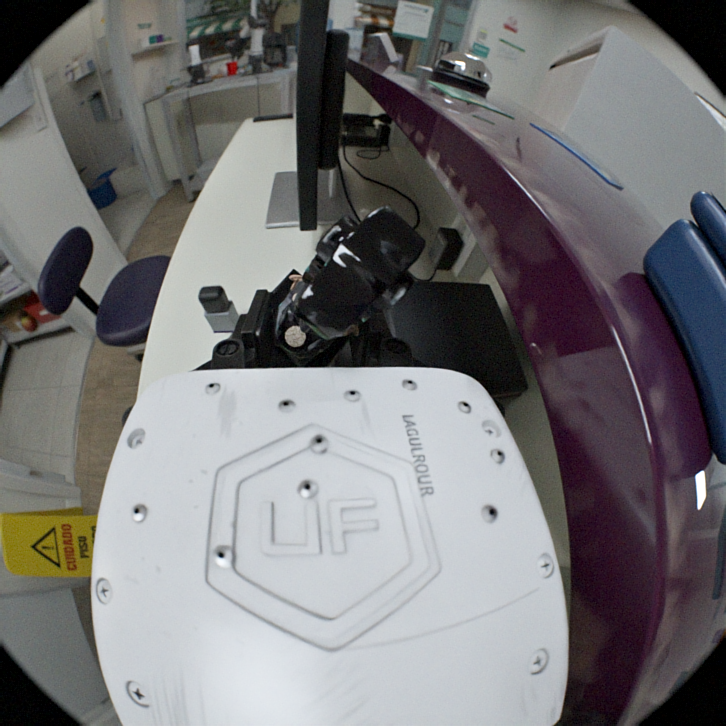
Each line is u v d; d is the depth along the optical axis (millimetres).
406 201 569
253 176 568
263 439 52
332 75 204
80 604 448
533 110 604
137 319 676
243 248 454
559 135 159
